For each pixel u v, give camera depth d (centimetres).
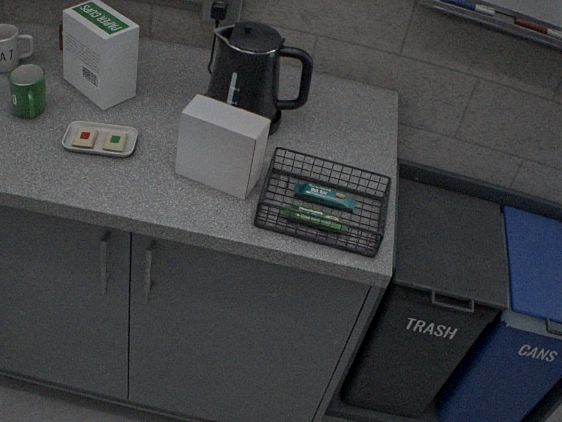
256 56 141.3
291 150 145.0
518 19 146.5
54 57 168.0
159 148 151.1
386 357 197.1
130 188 143.0
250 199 144.9
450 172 191.3
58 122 153.0
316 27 166.1
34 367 196.7
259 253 139.3
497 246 181.4
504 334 179.9
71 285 164.7
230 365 177.5
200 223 139.4
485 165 187.3
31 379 215.8
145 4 169.0
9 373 215.8
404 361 197.1
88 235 150.4
